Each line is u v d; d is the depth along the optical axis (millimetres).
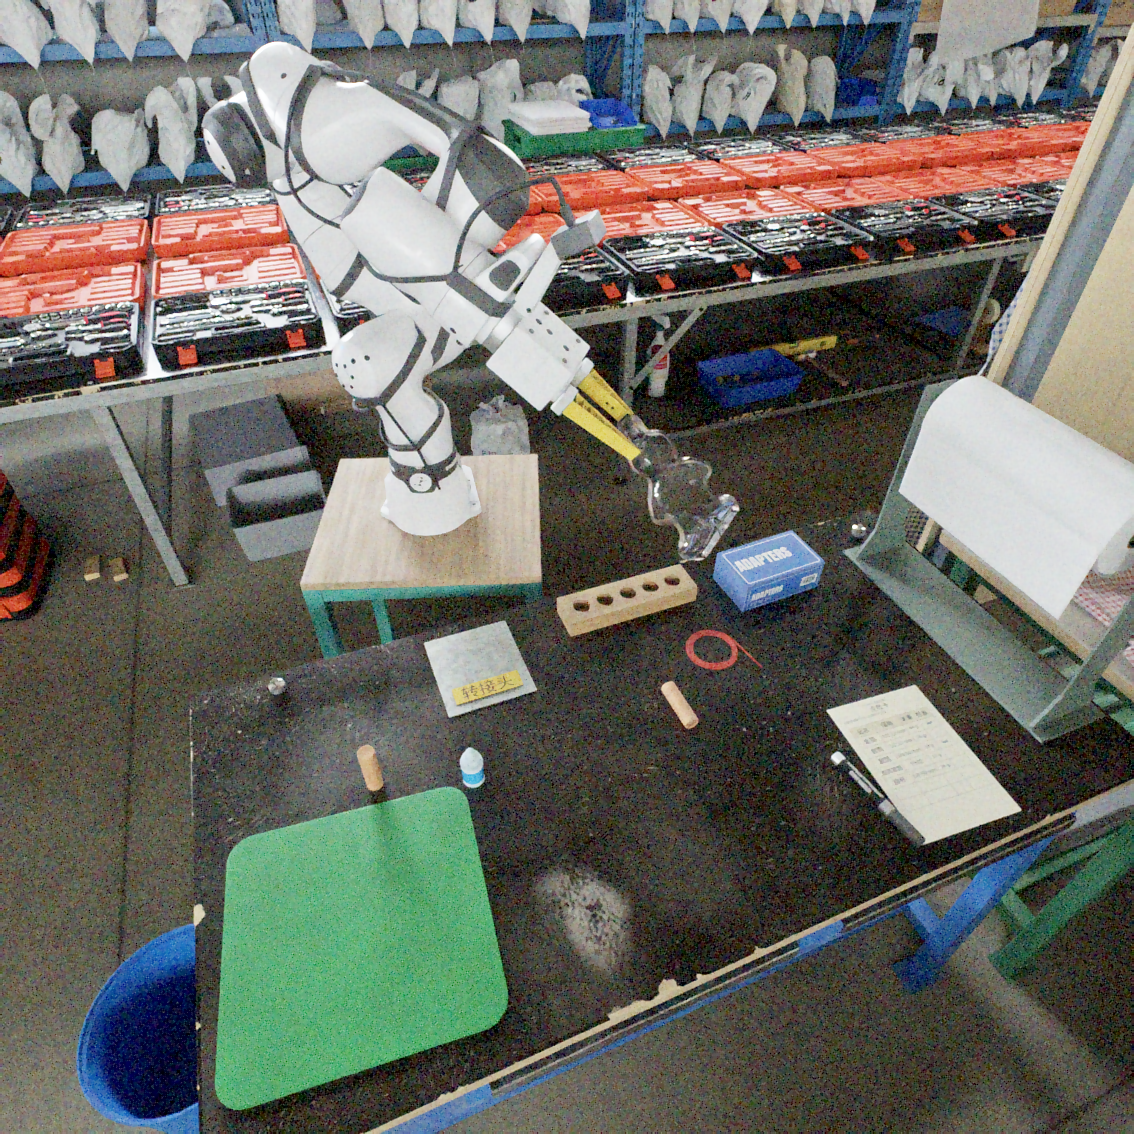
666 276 2353
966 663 1103
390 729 1015
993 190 3006
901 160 3416
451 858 873
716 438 3074
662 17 4220
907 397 3341
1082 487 872
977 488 997
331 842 887
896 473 1173
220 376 1934
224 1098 696
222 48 3625
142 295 2226
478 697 1051
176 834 1749
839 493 2788
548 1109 1351
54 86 3998
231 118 939
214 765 971
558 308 2214
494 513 1391
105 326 2011
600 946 803
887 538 1276
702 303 2356
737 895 846
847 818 919
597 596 1172
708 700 1055
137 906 1622
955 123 4004
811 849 888
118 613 2295
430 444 1239
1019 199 2942
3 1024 1450
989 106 6279
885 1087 1379
